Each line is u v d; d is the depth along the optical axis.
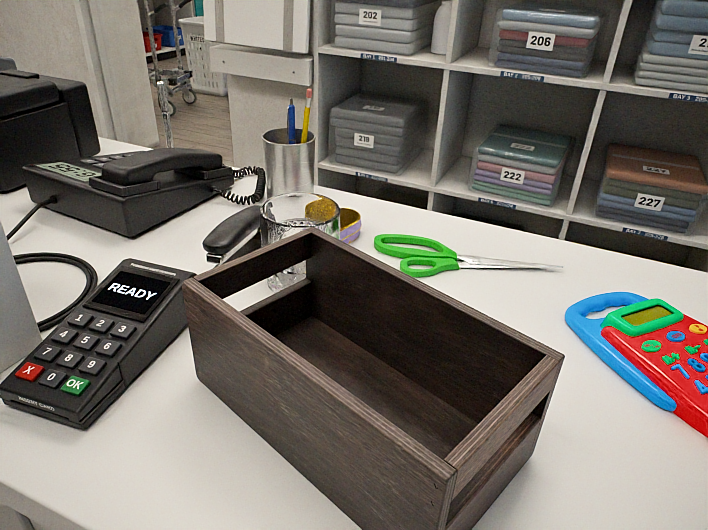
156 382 0.474
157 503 0.374
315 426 0.355
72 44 2.779
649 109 1.834
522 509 0.383
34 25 2.825
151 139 3.549
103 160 0.790
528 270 0.665
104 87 2.880
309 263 0.522
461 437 0.426
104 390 0.434
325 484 0.376
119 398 0.456
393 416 0.441
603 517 0.380
